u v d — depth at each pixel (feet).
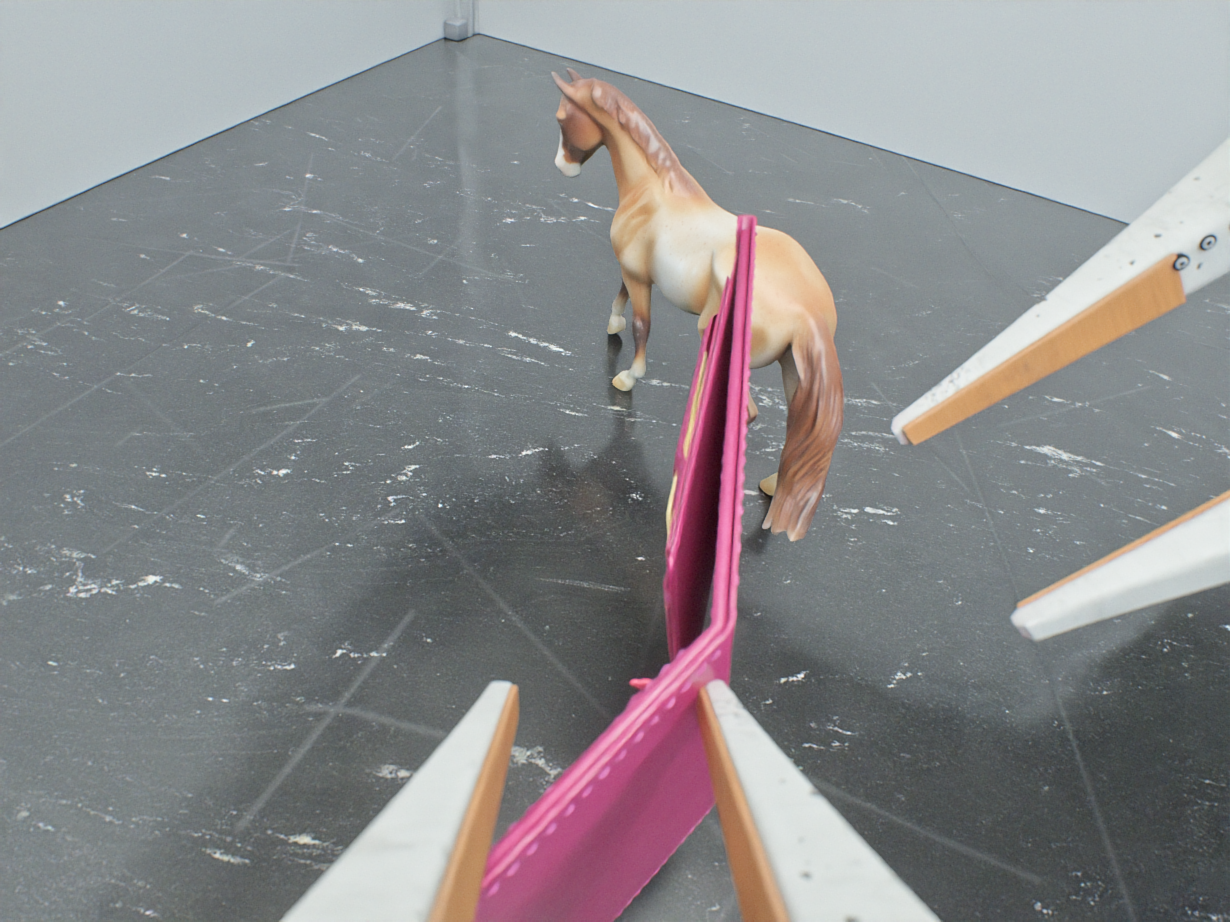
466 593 1.102
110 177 1.785
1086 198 2.271
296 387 1.361
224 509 1.156
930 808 0.955
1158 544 0.435
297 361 1.410
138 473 1.186
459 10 2.691
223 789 0.877
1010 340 0.574
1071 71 2.095
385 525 1.170
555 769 0.939
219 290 1.534
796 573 1.195
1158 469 1.473
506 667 1.027
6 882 0.784
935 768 0.993
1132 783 1.007
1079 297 0.553
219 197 1.785
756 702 1.032
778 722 1.015
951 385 0.588
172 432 1.253
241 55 1.982
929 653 1.118
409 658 1.020
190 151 1.926
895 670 1.091
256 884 0.813
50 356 1.347
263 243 1.669
